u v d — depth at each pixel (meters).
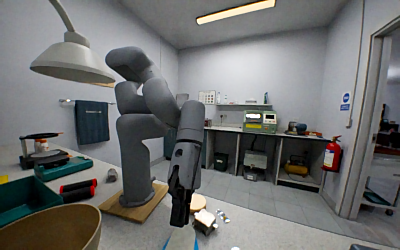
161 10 1.866
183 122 0.325
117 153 1.922
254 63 2.488
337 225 1.263
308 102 2.199
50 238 0.239
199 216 0.355
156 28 2.303
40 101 1.141
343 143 1.471
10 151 0.832
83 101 1.407
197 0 1.672
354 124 1.300
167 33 2.454
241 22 2.066
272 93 2.419
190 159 0.271
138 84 0.559
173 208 0.253
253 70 2.510
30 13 1.007
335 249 0.286
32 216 0.225
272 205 1.578
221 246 0.299
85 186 0.476
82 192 0.429
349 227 1.231
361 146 1.239
